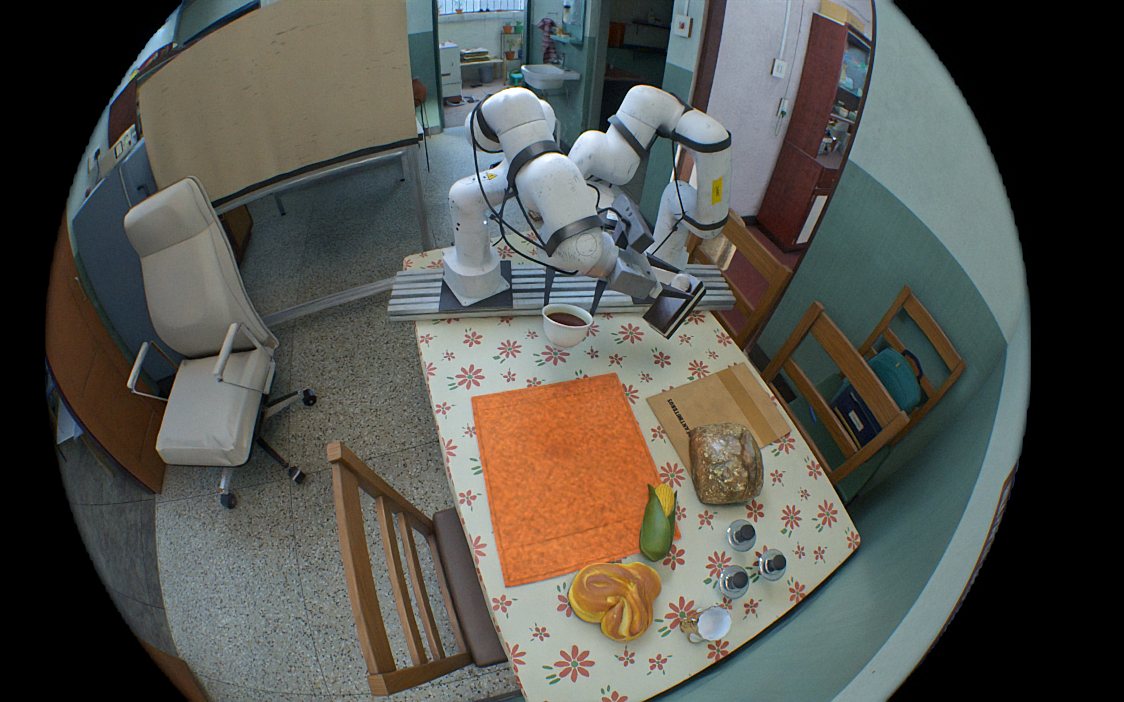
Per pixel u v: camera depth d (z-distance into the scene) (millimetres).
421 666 461
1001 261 446
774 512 656
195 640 800
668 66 1775
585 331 654
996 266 484
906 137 732
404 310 922
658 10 3221
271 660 887
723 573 542
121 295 1020
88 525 798
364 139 1283
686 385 847
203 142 941
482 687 968
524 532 639
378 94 1165
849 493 943
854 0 1161
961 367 714
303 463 1450
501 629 532
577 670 488
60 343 522
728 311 2119
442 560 928
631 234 552
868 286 1127
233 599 1012
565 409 801
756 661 406
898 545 409
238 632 921
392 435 1569
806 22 1438
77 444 1141
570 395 824
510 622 540
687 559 608
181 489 1262
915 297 890
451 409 796
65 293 551
